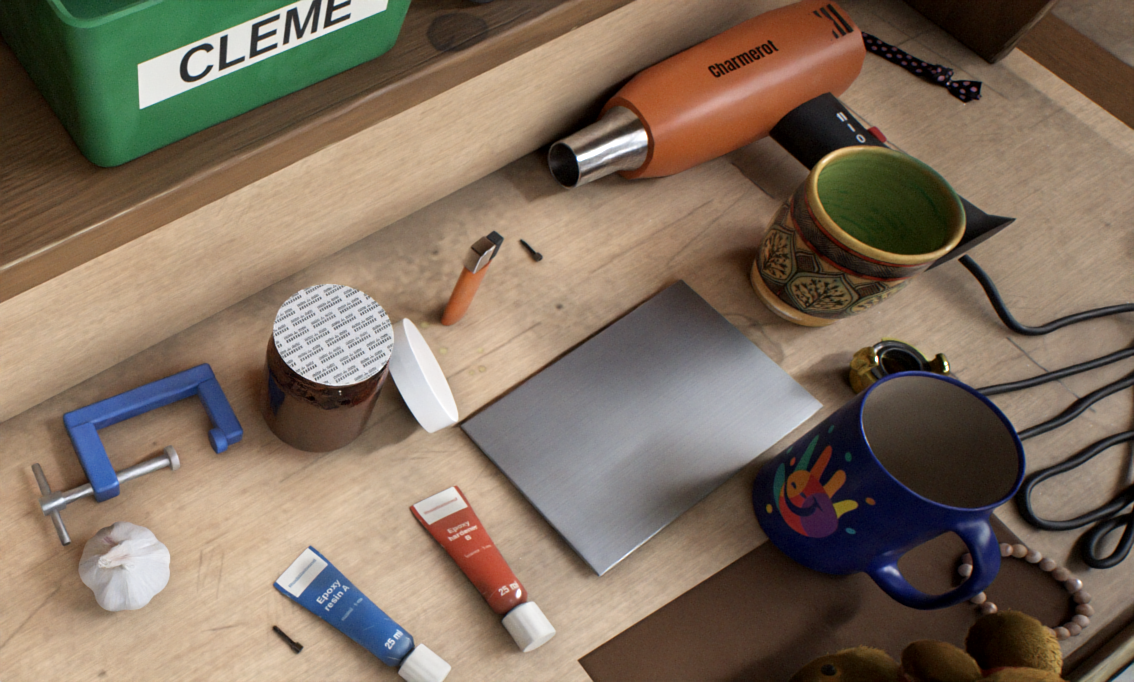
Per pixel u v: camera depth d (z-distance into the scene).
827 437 0.502
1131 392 0.602
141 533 0.515
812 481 0.511
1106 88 0.754
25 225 0.283
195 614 0.533
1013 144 0.696
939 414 0.507
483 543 0.540
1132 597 0.541
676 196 0.672
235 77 0.283
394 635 0.508
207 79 0.275
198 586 0.540
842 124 0.638
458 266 0.643
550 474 0.565
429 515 0.558
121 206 0.287
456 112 0.584
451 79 0.325
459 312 0.608
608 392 0.590
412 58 0.316
